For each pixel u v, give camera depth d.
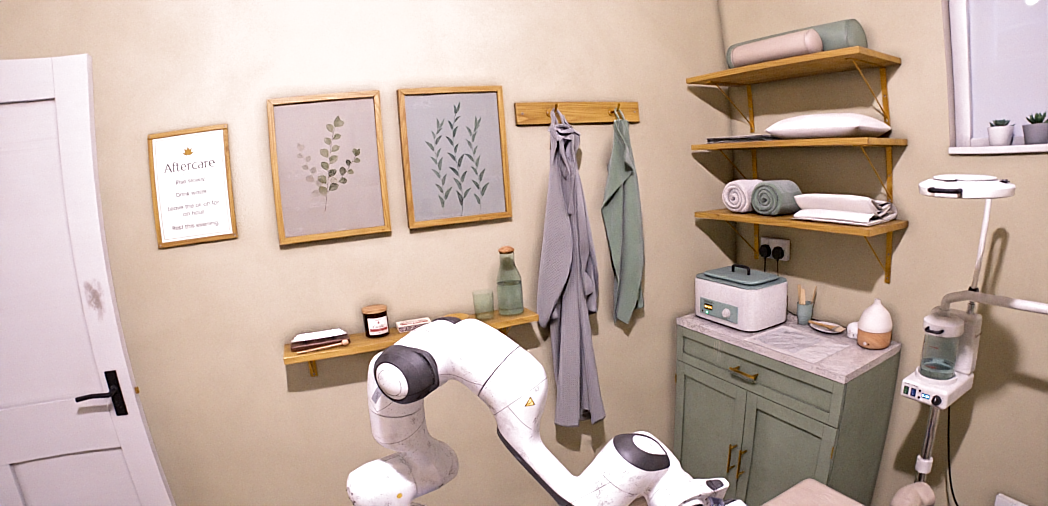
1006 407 1.174
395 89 1.668
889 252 1.549
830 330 1.752
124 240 1.382
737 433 1.854
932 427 1.168
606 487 0.762
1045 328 1.078
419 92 1.669
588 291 1.864
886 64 1.411
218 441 1.556
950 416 1.335
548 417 2.028
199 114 1.437
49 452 1.209
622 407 2.162
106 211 1.348
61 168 1.175
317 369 1.672
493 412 0.832
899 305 1.526
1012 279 1.142
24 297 1.163
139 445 1.323
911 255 1.465
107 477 1.295
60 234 1.193
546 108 1.858
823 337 1.705
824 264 1.845
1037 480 1.118
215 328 1.528
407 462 1.028
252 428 1.601
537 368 0.835
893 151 1.482
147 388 1.447
